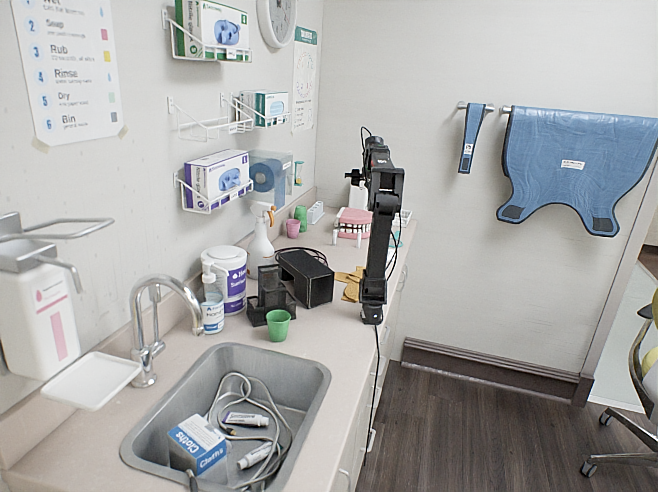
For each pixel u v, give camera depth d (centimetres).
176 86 107.5
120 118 91.2
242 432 106.7
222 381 115.4
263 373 114.1
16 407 77.5
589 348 222.4
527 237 212.1
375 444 199.6
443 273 230.6
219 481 91.2
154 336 101.9
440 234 223.5
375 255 122.4
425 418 216.8
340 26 201.4
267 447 101.2
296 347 116.3
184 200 119.1
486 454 198.7
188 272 127.3
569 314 219.9
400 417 216.3
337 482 109.7
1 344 72.7
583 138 180.5
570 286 214.9
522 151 188.6
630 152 177.8
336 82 210.8
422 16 190.9
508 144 189.2
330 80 211.3
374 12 195.5
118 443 84.0
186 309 125.9
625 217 197.2
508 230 213.4
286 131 182.6
